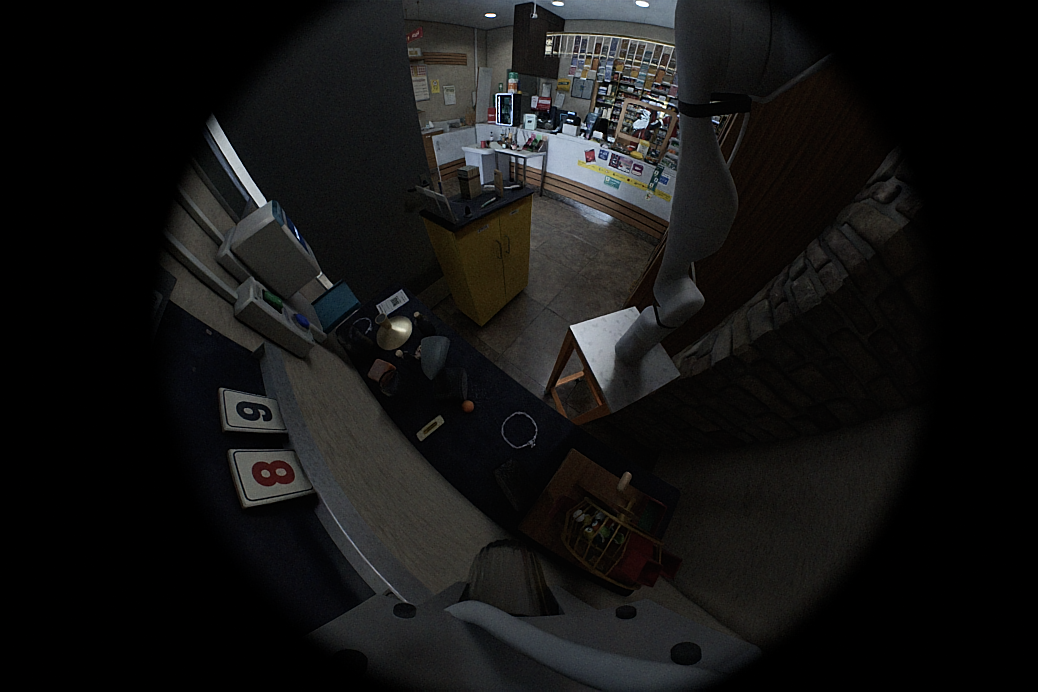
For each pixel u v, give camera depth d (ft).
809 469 1.048
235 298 0.439
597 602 0.697
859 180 0.704
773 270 1.953
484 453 1.389
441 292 5.608
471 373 1.725
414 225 3.748
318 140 1.469
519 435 1.496
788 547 0.749
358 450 0.734
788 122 0.913
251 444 0.239
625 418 3.739
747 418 1.764
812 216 1.275
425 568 0.422
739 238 2.044
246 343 0.441
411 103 2.140
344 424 0.797
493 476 1.306
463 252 3.320
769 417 1.527
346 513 0.311
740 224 1.933
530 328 5.713
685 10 0.168
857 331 0.638
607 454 1.474
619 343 2.024
